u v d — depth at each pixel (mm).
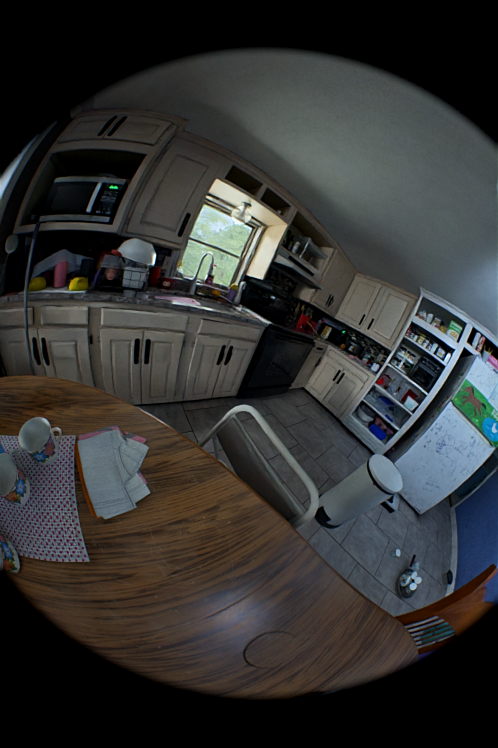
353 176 470
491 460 1139
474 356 816
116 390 908
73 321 517
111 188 300
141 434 319
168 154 345
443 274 775
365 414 1912
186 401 1477
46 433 149
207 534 206
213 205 1046
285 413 1964
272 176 749
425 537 715
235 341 1316
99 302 591
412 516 1001
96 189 235
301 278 1790
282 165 588
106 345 725
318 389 2433
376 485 692
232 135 327
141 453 278
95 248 651
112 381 857
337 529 856
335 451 1676
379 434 1756
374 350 2329
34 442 116
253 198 878
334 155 359
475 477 1168
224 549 190
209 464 341
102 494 158
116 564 81
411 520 951
